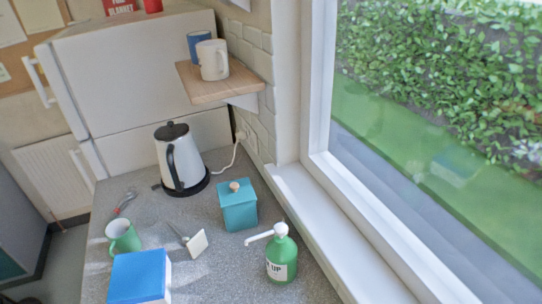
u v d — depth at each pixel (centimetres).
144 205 91.5
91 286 67.0
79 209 201.4
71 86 84.5
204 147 117.1
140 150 107.0
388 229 53.2
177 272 70.0
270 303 61.7
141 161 109.8
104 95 90.4
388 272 50.6
